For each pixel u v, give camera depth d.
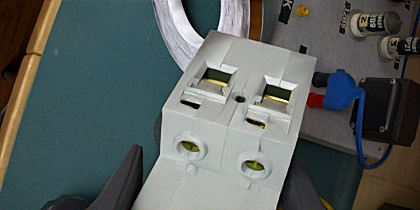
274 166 0.132
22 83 0.370
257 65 0.150
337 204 0.540
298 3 0.425
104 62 0.399
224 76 0.151
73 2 0.382
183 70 0.398
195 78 0.142
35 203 0.376
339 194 0.540
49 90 0.377
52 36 0.376
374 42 0.477
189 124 0.132
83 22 0.387
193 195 0.133
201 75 0.146
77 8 0.384
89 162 0.397
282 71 0.149
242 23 0.312
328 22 0.444
